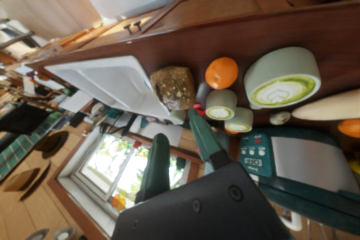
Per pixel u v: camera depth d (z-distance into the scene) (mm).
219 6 320
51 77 668
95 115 980
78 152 871
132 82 679
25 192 706
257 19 120
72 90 729
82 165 876
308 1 215
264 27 123
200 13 326
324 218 175
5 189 667
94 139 985
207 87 261
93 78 469
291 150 247
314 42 119
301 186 205
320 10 98
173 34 169
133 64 260
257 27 125
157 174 83
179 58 208
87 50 284
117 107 851
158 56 220
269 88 137
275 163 256
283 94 138
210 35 151
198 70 220
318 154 220
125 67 560
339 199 175
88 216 551
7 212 698
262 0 235
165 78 208
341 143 285
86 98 771
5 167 942
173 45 185
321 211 176
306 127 275
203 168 555
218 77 172
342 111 153
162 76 211
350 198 168
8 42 1281
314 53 128
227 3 318
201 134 68
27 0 997
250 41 141
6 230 627
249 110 274
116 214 600
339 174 196
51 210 629
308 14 102
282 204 221
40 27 1321
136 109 766
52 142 926
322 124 242
